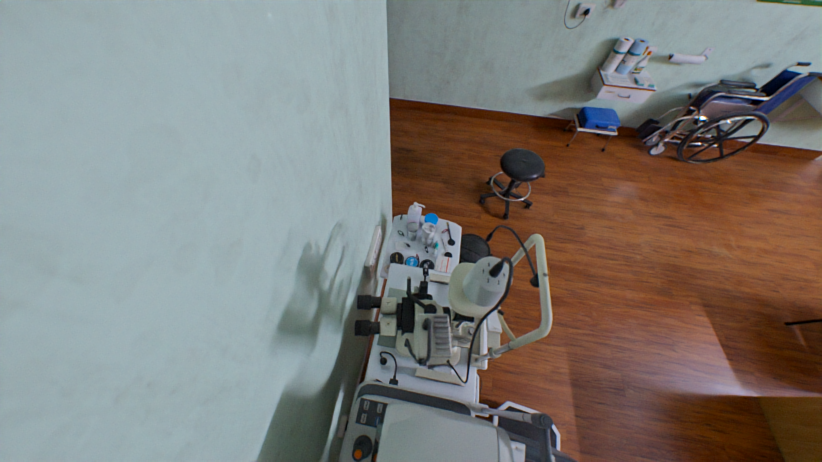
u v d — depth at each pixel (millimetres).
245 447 471
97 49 188
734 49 2241
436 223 1397
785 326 1945
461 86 2901
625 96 2424
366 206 1085
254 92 348
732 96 2283
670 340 1880
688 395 1706
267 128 386
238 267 374
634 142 2983
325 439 1049
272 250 452
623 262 2196
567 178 2678
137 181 228
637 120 2871
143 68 218
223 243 338
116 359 235
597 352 1831
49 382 192
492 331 764
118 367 237
